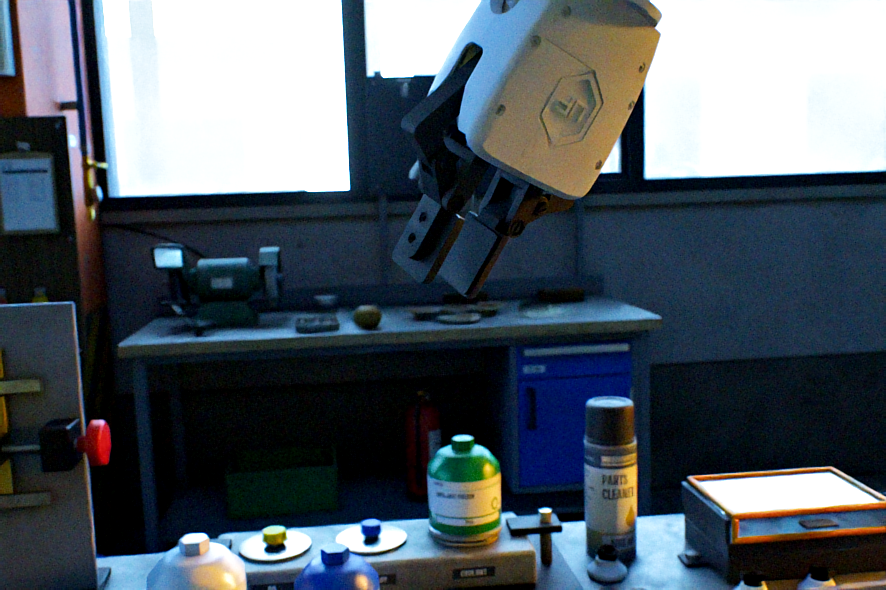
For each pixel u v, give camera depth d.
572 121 0.460
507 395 3.192
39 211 2.767
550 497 3.417
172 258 3.224
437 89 0.443
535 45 0.425
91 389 3.320
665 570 1.125
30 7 2.843
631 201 3.769
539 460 3.162
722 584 1.082
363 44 3.612
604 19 0.438
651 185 3.792
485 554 1.059
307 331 3.031
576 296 3.565
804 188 3.847
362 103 3.641
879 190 3.886
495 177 0.504
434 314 3.268
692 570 1.122
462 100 0.435
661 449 3.960
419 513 3.297
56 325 1.052
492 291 3.728
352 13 3.573
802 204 3.892
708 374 3.941
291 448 3.576
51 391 1.061
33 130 2.750
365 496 3.496
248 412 3.735
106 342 3.562
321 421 3.774
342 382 3.764
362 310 3.079
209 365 3.693
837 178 3.880
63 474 1.074
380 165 3.588
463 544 1.076
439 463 1.085
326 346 2.993
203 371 3.694
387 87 3.553
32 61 2.838
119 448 3.694
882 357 4.023
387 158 3.587
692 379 3.935
